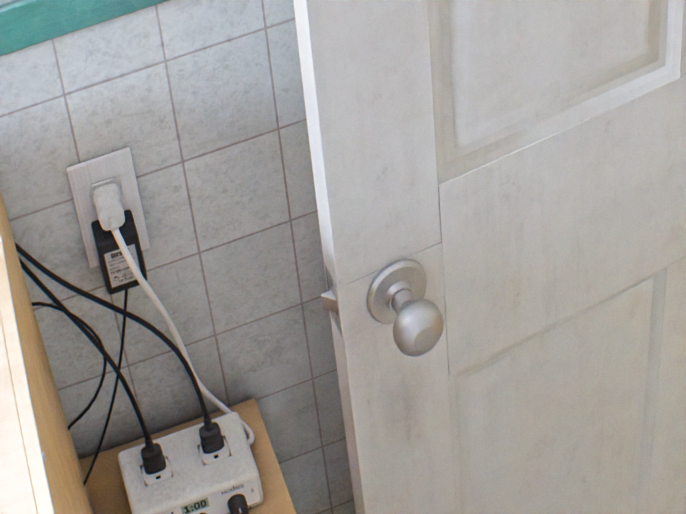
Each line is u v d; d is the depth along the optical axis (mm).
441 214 1266
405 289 1286
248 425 1519
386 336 1302
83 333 1416
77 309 1399
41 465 906
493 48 1210
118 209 1314
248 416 1529
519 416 1463
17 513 874
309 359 1568
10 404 950
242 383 1543
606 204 1372
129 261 1300
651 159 1375
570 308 1417
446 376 1370
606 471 1596
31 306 1290
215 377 1522
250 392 1554
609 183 1360
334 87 1141
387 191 1220
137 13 1272
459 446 1443
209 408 1540
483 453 1463
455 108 1226
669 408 1596
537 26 1224
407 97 1184
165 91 1324
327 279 1276
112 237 1328
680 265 1479
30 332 1166
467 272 1317
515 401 1447
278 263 1482
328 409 1619
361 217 1219
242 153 1396
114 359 1450
